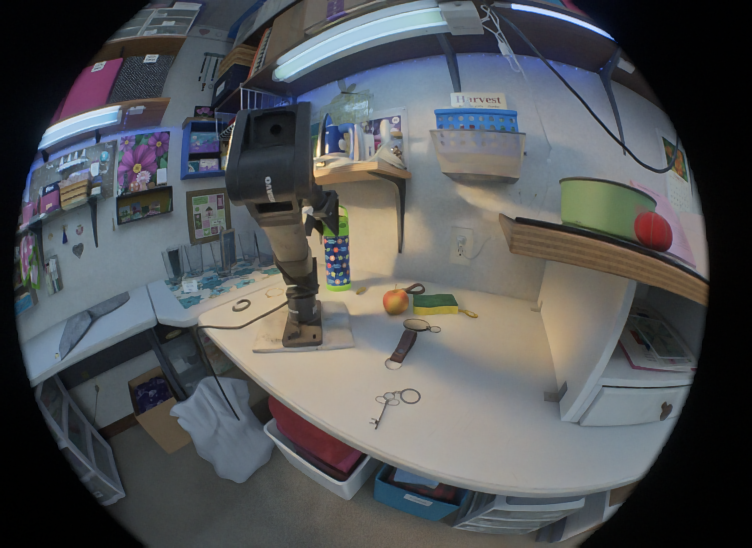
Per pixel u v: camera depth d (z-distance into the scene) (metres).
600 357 0.135
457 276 0.676
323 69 0.574
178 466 0.487
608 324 0.135
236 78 0.580
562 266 0.341
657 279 0.052
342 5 0.251
